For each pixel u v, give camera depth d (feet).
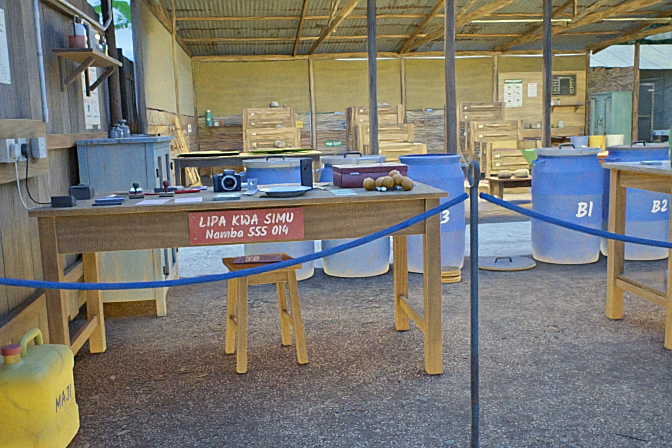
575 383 8.765
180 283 3.845
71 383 7.643
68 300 11.717
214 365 9.865
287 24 41.305
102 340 10.582
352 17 40.160
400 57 48.231
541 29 45.185
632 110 44.612
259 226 8.674
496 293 13.415
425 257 9.043
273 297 13.671
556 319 11.563
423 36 45.066
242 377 9.355
